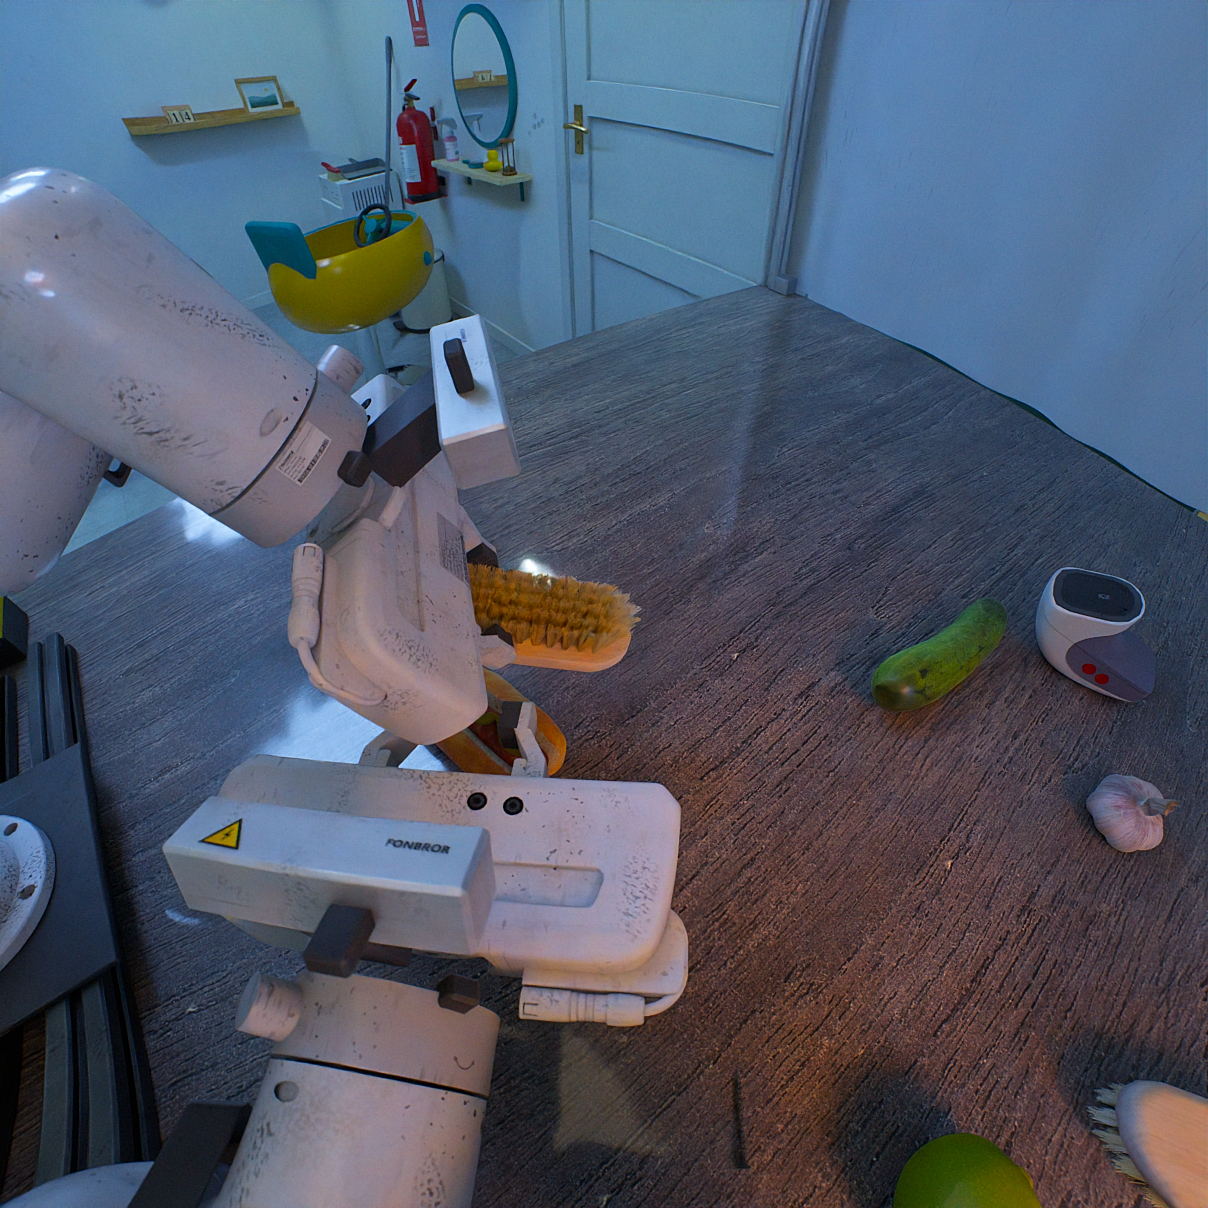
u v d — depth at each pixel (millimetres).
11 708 431
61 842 335
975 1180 224
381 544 243
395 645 220
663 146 1420
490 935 200
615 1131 281
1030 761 421
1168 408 605
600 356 799
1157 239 540
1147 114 509
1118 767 414
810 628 503
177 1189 137
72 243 138
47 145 2218
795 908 360
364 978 170
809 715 450
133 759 414
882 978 330
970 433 704
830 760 426
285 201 2894
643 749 432
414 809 236
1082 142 546
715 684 467
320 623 211
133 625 500
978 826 390
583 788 243
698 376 766
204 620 504
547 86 1594
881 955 339
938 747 431
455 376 213
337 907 140
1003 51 562
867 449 670
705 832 393
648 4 1201
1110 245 581
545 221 1981
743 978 334
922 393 762
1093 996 314
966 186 666
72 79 2163
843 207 818
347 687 206
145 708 444
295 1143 137
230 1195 134
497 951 197
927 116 647
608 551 558
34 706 407
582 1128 282
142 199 2483
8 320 136
